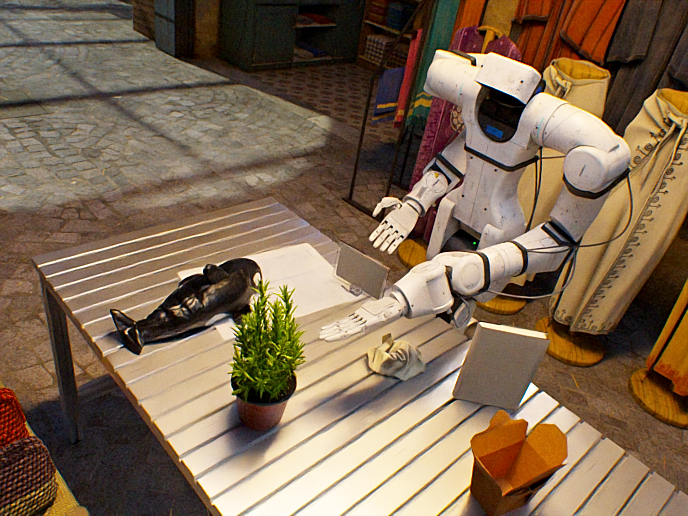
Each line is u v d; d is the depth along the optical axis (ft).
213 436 3.584
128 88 15.318
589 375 8.392
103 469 5.871
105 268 4.827
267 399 3.519
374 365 4.323
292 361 3.322
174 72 17.108
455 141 5.251
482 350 3.924
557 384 8.109
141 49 18.550
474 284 3.901
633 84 8.822
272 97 16.659
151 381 3.875
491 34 8.138
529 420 4.144
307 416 3.838
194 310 4.224
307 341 4.468
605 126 3.704
